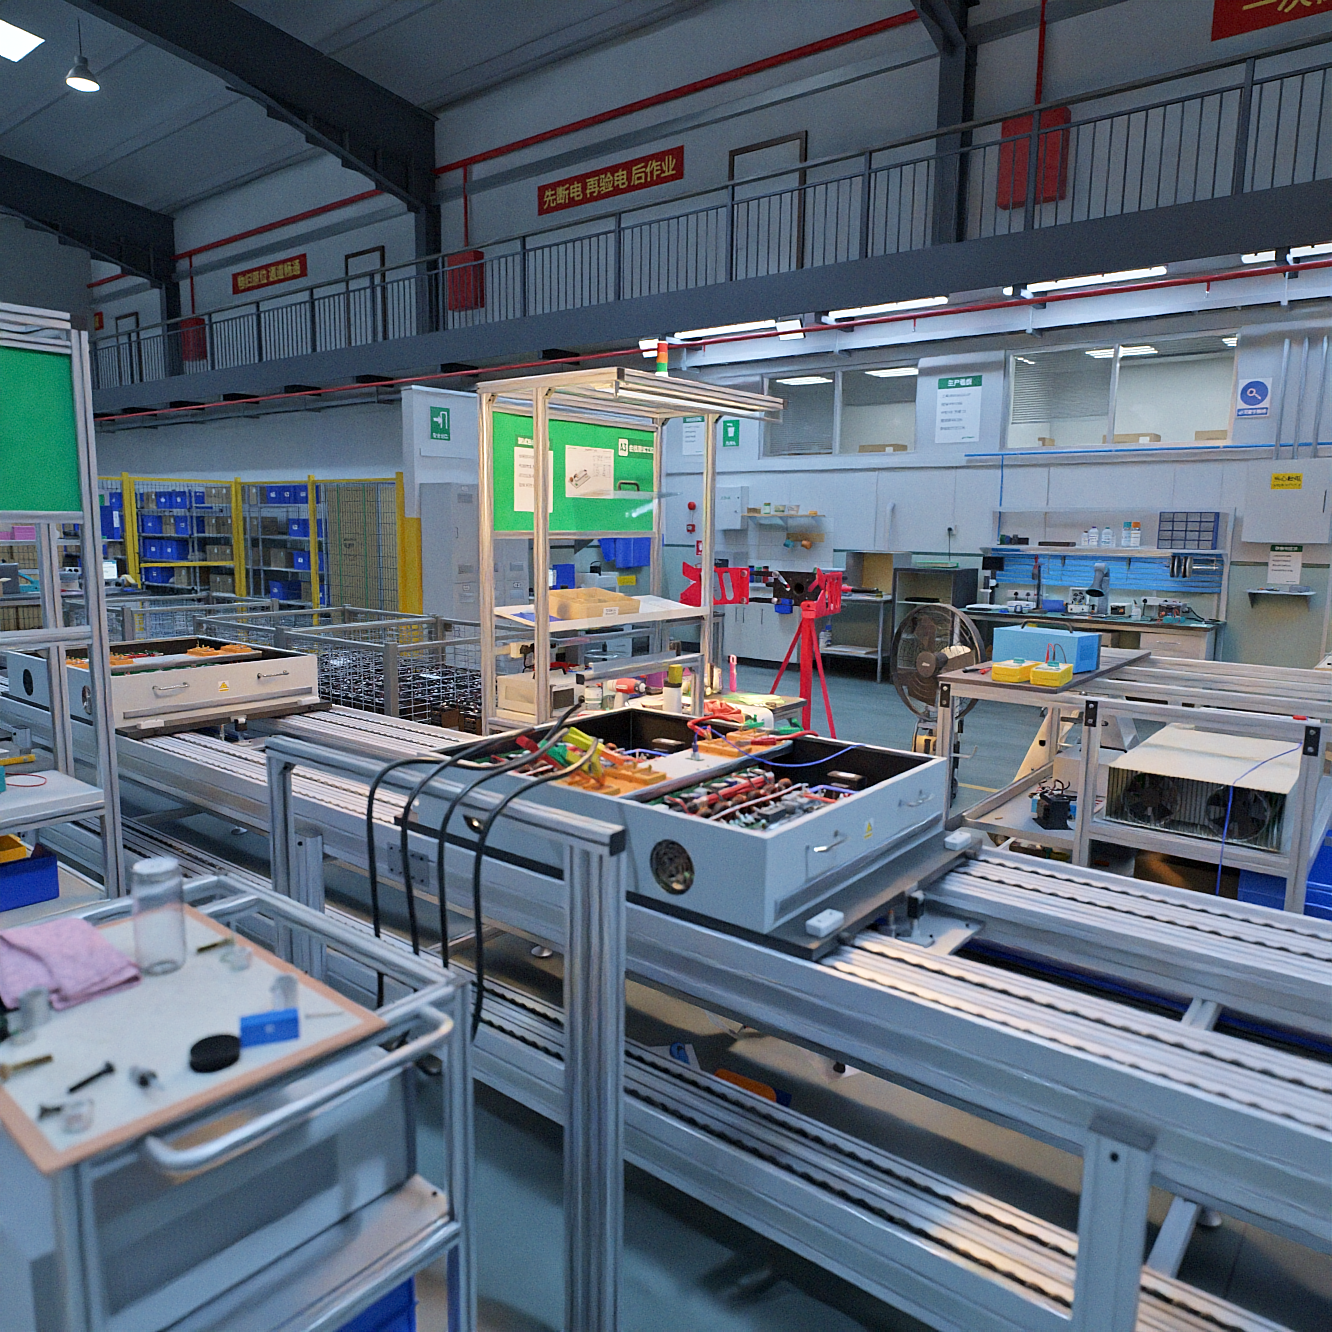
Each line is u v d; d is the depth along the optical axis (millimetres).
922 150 10412
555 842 1652
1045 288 8073
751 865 1782
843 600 9392
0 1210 1184
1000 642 3371
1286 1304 1914
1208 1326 1491
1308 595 7397
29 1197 1207
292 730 3775
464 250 12271
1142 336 8104
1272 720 2568
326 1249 1385
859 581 9764
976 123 8215
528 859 2160
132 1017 1280
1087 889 2130
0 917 2588
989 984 1687
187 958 1452
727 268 9902
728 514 10645
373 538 10461
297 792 2792
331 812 2605
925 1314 1634
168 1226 1231
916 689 3801
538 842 2134
